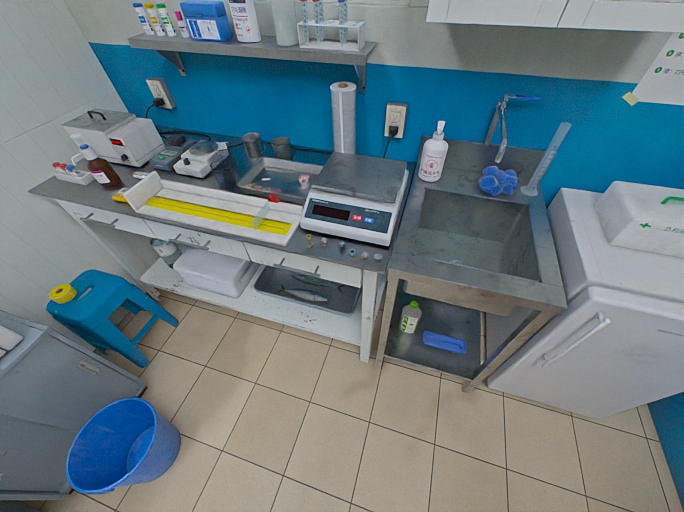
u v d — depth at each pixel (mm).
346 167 992
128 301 1643
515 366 1151
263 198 1071
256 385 1446
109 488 963
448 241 1190
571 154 1021
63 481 1132
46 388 984
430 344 1339
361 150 1254
